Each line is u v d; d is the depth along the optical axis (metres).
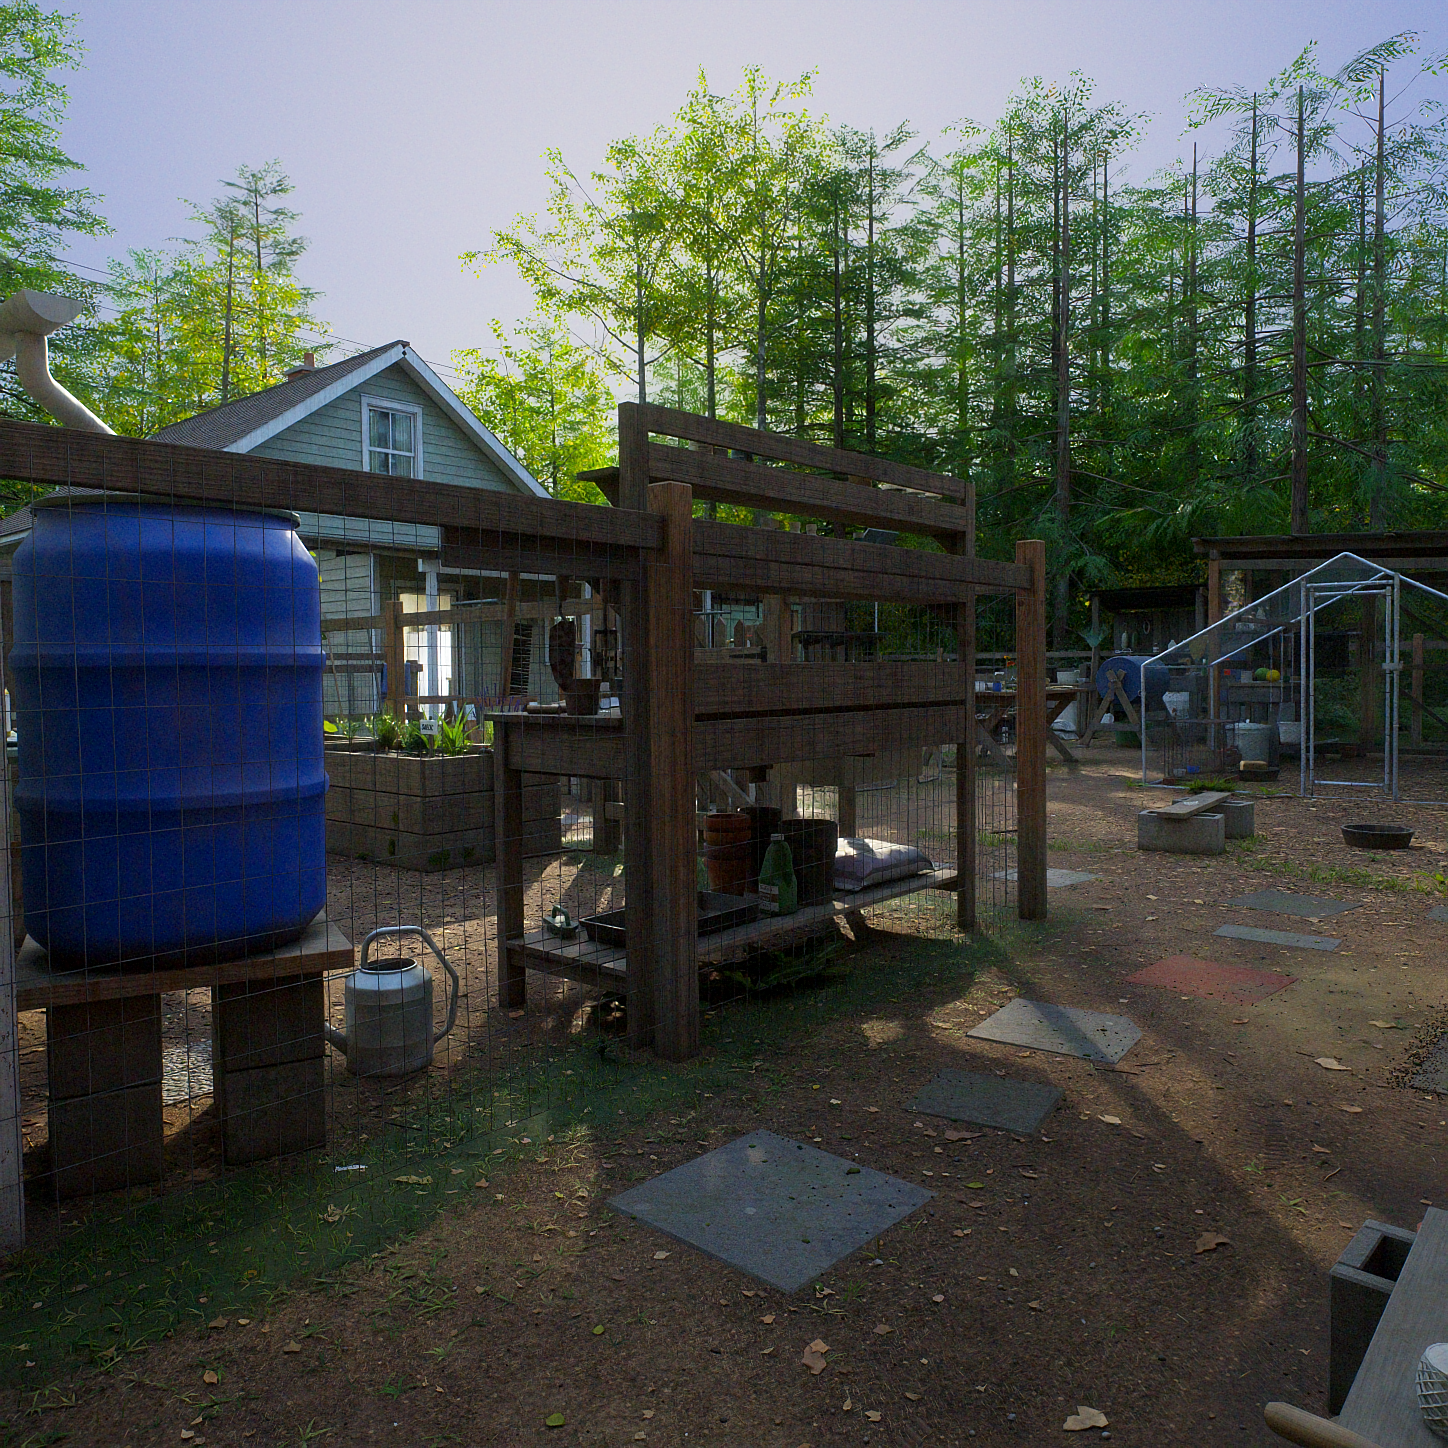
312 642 2.297
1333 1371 1.437
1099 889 4.828
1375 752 11.439
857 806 7.806
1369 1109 2.421
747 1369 1.544
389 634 7.168
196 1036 2.990
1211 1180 2.096
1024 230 22.828
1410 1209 1.977
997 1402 1.470
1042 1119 2.377
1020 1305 1.692
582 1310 1.691
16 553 2.093
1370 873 5.117
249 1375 1.542
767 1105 2.478
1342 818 6.955
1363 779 9.247
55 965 2.131
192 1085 2.620
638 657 2.818
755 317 26.301
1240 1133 2.304
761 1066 2.702
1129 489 23.759
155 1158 2.132
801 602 4.966
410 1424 1.439
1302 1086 2.557
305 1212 2.002
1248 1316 1.658
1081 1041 2.872
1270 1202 2.008
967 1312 1.675
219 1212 2.004
